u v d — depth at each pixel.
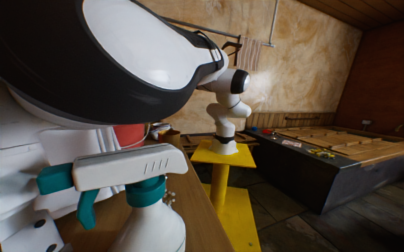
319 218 0.924
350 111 2.212
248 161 0.700
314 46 1.782
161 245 0.127
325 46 1.855
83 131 0.267
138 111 0.071
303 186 1.050
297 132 1.689
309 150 1.104
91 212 0.094
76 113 0.059
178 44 0.087
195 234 0.206
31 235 0.097
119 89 0.058
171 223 0.138
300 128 1.876
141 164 0.103
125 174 0.097
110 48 0.052
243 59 1.124
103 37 0.050
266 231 0.814
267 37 1.496
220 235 0.206
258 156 1.512
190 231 0.210
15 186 0.079
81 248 0.180
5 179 0.077
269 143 1.344
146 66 0.061
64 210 0.210
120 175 0.095
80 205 0.088
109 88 0.056
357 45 2.096
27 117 0.098
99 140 0.282
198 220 0.229
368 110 2.023
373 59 1.966
